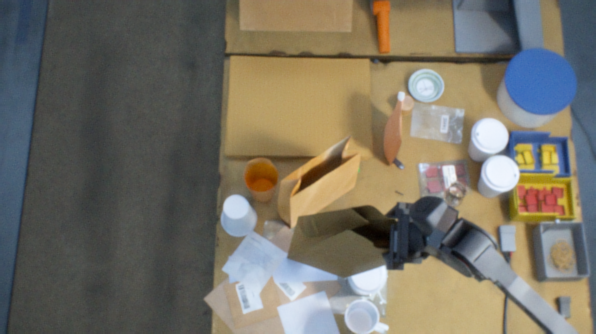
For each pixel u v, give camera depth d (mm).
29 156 2945
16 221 2871
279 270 1930
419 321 1902
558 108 1959
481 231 1347
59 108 3007
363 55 2128
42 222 2866
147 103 3020
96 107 3011
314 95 2062
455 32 2136
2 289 2793
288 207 1902
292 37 2136
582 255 1914
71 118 2995
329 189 1864
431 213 1355
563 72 1991
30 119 2997
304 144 2018
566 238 1970
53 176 2922
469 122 2067
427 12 2167
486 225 1980
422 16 2163
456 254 1348
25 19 3129
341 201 1993
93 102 3017
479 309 1913
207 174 2934
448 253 1345
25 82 3044
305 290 1915
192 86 3045
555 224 1849
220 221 1972
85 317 2762
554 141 2035
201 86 3046
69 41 3097
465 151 2041
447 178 1999
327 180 1788
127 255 2833
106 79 3048
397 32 2146
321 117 2043
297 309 1901
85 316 2763
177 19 3135
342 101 2058
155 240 2852
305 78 2077
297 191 1790
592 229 2897
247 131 2027
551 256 1954
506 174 1887
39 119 2992
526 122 2030
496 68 2117
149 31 3116
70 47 3089
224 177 2008
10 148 2959
